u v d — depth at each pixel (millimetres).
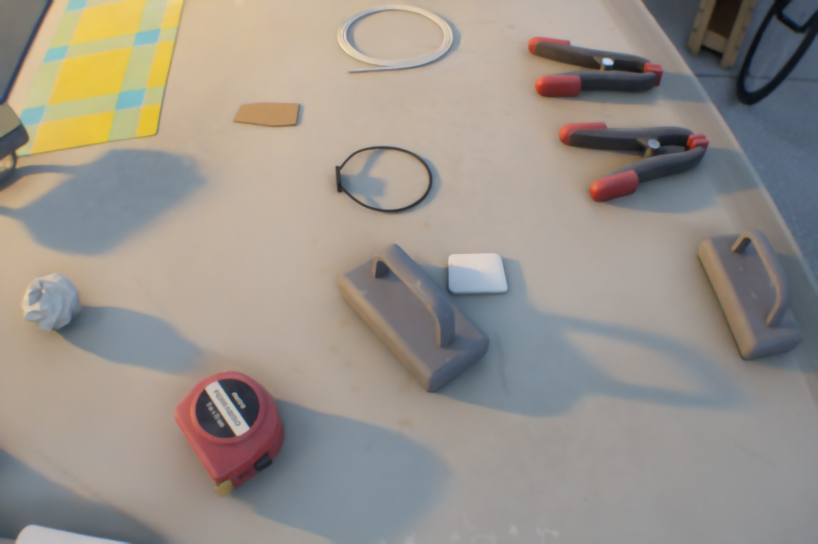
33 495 441
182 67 746
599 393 512
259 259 581
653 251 598
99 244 586
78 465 460
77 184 632
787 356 533
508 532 446
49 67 754
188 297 555
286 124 682
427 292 487
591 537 443
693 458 478
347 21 799
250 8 823
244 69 742
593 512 454
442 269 580
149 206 615
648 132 662
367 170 647
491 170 652
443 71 745
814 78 2259
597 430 493
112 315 541
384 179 641
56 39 793
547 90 715
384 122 689
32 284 507
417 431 491
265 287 563
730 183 657
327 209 616
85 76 739
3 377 499
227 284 564
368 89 722
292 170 645
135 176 638
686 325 551
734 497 457
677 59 788
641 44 803
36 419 479
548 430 493
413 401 506
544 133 688
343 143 669
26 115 698
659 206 632
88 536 395
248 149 662
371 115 696
